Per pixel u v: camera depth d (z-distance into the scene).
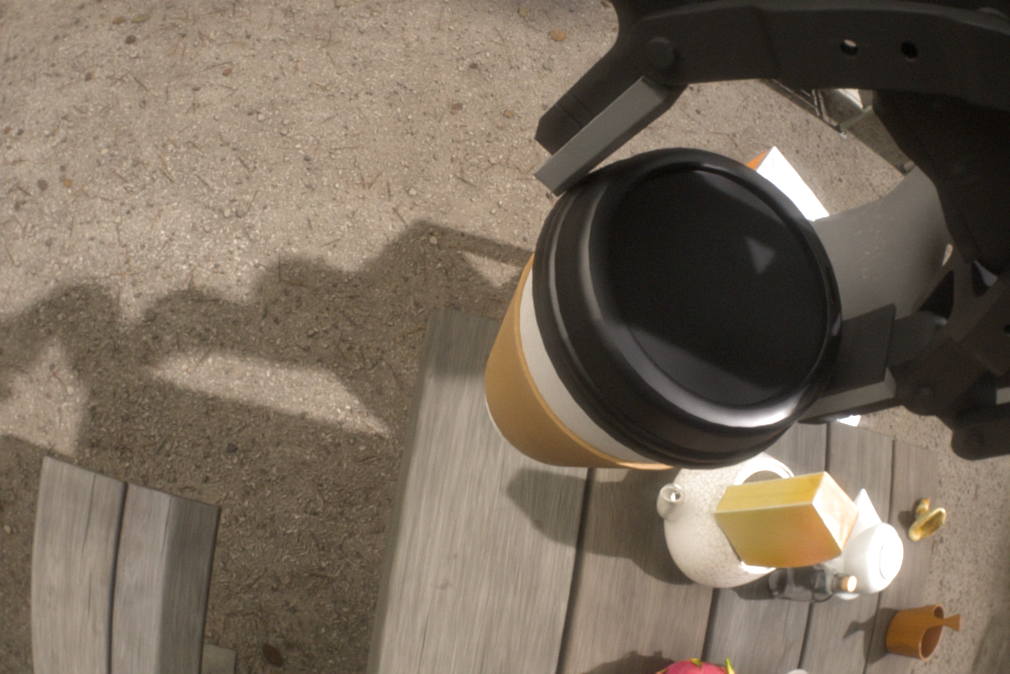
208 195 1.164
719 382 0.102
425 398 0.464
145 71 1.156
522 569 0.459
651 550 0.503
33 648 0.511
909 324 0.106
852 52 0.061
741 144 1.786
